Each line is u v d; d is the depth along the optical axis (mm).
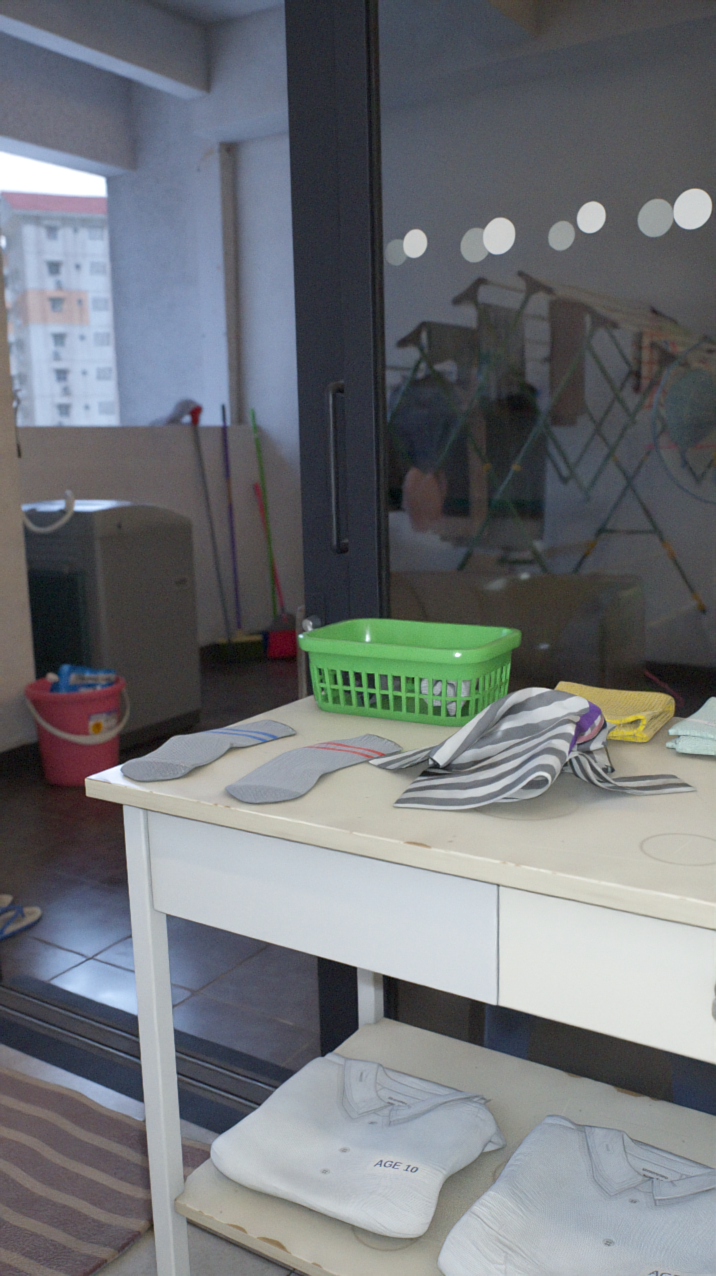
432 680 1121
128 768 988
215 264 5548
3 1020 2049
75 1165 1624
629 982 753
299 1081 1194
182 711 4108
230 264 5550
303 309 1501
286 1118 1129
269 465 5698
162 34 4857
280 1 4821
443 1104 1158
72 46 4475
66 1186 1577
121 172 5732
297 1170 1067
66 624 3805
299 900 905
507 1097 1216
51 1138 1690
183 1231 1078
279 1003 2104
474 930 817
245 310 5616
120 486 4861
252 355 5640
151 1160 1059
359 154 1357
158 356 5854
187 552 4064
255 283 5555
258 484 5673
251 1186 1058
